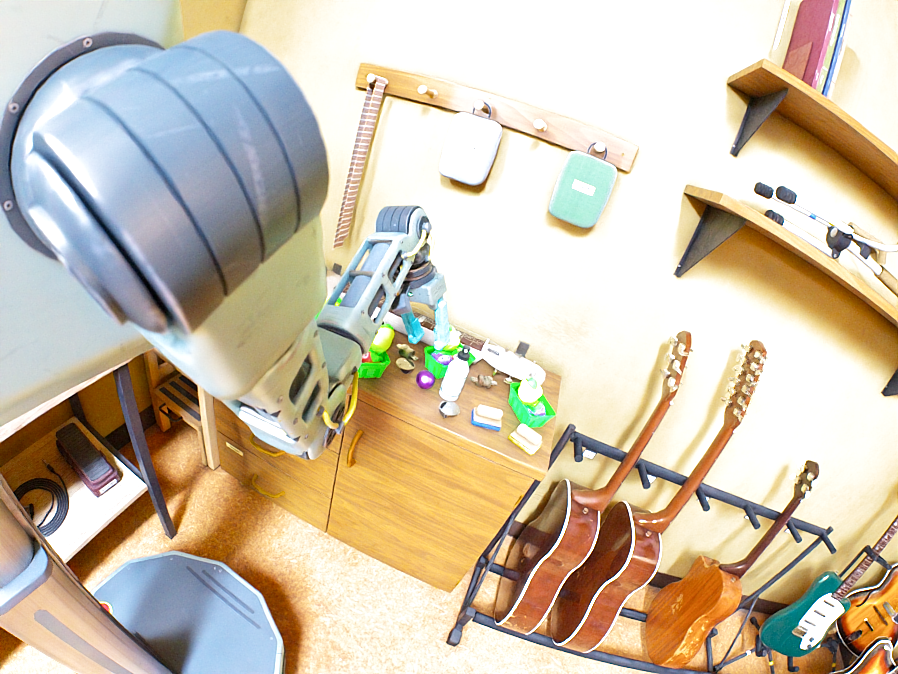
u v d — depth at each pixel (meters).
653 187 0.872
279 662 0.684
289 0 0.916
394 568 1.123
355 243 1.185
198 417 1.246
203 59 0.099
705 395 1.031
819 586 0.900
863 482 0.928
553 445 1.260
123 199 0.083
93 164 0.076
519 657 1.052
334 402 0.399
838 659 1.002
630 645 1.137
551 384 1.079
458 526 0.940
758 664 1.046
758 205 0.796
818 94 0.491
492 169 0.979
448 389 0.876
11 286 0.127
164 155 0.090
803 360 0.889
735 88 0.703
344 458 0.962
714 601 0.894
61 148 0.071
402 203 1.090
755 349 0.824
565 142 0.881
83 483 0.801
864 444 0.888
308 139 0.128
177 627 0.653
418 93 0.933
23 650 0.486
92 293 0.099
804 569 1.141
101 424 1.109
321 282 0.204
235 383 0.175
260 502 1.295
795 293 0.837
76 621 0.266
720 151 0.781
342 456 0.961
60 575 0.259
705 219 0.848
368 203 1.120
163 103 0.089
